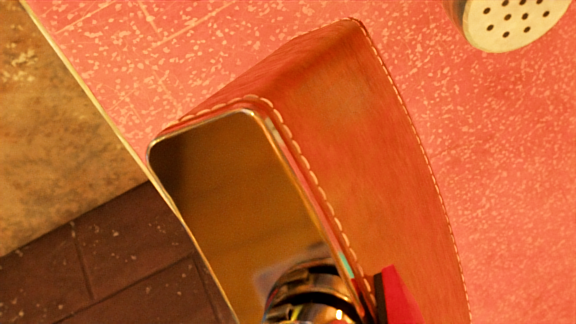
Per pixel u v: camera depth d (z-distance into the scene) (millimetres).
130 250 1720
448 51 438
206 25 377
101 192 1783
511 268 611
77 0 347
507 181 535
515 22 295
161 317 1617
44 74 1535
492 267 600
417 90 451
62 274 1739
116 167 1749
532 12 294
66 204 1773
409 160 234
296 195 152
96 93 383
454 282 246
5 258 1806
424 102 459
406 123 249
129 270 1695
